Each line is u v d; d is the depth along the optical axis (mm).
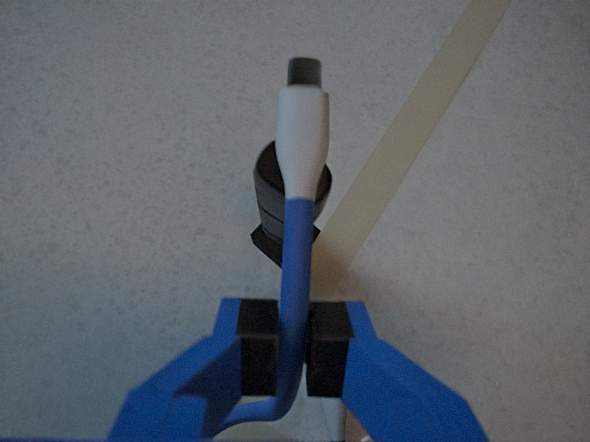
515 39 238
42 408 180
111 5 237
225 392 76
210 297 195
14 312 191
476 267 202
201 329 191
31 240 200
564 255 205
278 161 88
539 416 185
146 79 225
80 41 230
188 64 228
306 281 83
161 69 226
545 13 243
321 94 92
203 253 200
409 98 226
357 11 240
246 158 214
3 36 229
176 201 207
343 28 237
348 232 205
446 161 217
